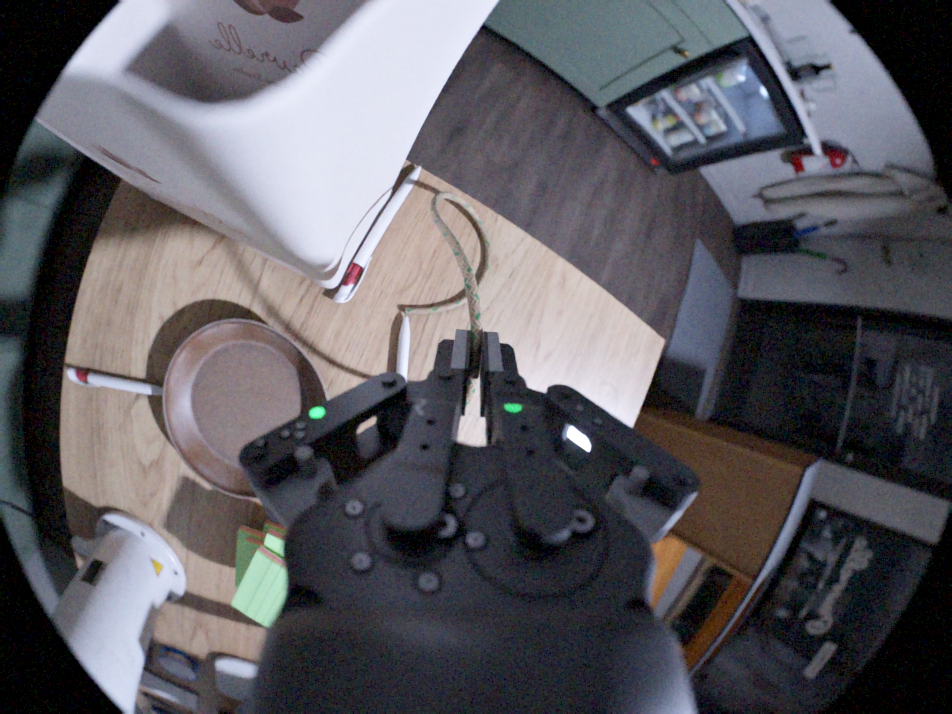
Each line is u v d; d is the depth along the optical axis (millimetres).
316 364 251
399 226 262
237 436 226
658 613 1423
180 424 196
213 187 51
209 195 62
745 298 1806
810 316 1352
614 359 372
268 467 69
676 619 1330
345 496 66
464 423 308
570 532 62
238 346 220
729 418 1709
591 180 1232
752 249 1663
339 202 78
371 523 61
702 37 529
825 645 474
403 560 55
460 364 121
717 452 869
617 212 1304
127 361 179
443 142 985
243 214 69
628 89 929
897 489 515
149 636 111
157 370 194
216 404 216
